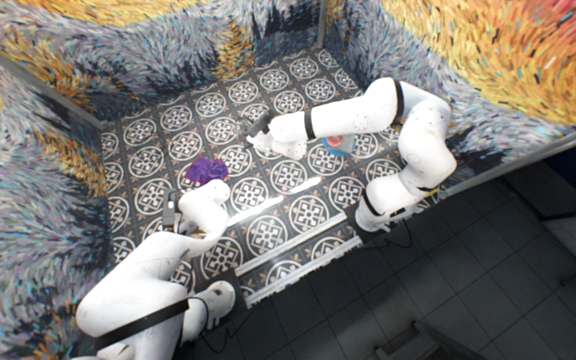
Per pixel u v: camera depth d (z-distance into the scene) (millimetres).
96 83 1026
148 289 300
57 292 647
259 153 1101
